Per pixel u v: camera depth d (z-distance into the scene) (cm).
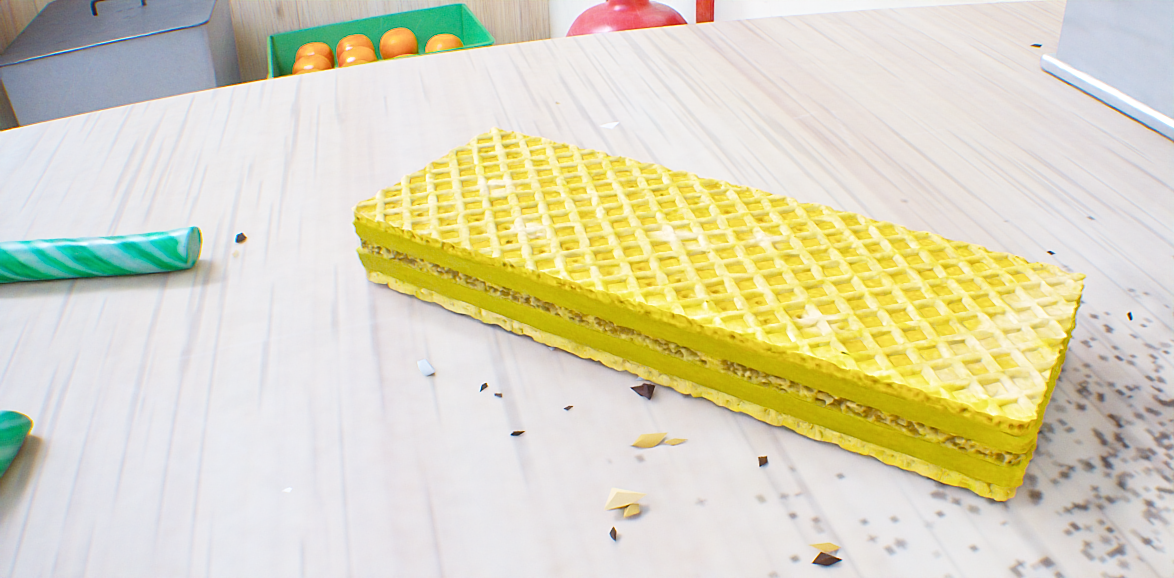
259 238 16.7
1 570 10.0
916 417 11.2
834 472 11.8
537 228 14.1
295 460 11.8
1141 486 11.5
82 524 10.7
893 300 12.6
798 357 11.6
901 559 10.6
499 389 13.1
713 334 12.1
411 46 173.3
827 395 11.7
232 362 13.6
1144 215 17.5
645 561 10.6
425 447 12.1
